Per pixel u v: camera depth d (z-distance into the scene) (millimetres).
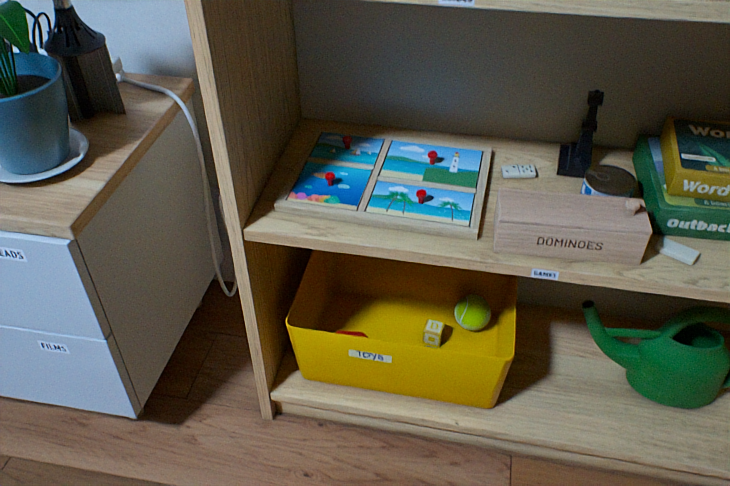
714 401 1112
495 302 1247
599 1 610
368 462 1112
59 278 864
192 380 1241
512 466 1106
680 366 1046
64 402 1071
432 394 1097
